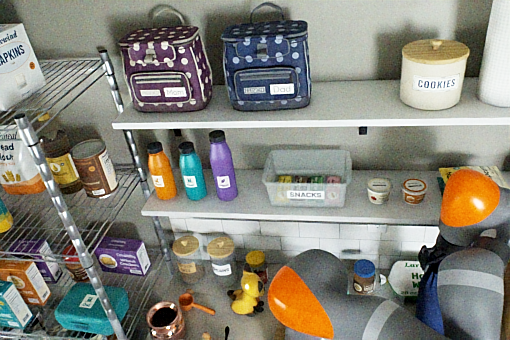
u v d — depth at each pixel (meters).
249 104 1.165
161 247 1.764
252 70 1.099
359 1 1.150
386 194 1.269
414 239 1.566
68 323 1.478
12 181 1.462
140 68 1.171
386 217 1.242
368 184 1.293
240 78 1.112
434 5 1.125
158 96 1.193
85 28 1.328
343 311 1.026
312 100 1.196
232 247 1.619
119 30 1.313
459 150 1.347
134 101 1.234
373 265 1.544
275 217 1.309
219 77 1.345
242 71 1.104
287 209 1.319
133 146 1.495
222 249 1.615
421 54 1.042
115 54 1.361
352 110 1.123
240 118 1.154
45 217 1.856
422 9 1.135
